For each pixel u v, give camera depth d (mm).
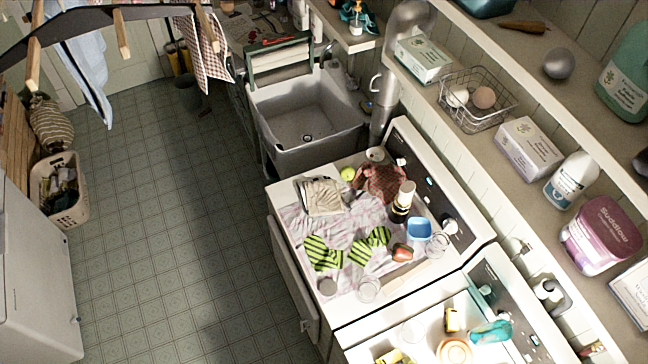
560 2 912
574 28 904
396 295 1478
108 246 2533
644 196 651
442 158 1707
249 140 3088
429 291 1488
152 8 595
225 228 2643
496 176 1082
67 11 531
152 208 2714
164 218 2672
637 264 790
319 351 2205
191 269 2467
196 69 853
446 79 1310
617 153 700
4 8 2358
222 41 793
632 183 668
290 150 1942
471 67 1214
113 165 2920
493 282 1391
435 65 1239
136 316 2275
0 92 2437
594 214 857
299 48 2161
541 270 1334
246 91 2185
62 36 555
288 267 1688
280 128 2431
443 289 1493
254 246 2574
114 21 546
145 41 3130
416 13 1392
